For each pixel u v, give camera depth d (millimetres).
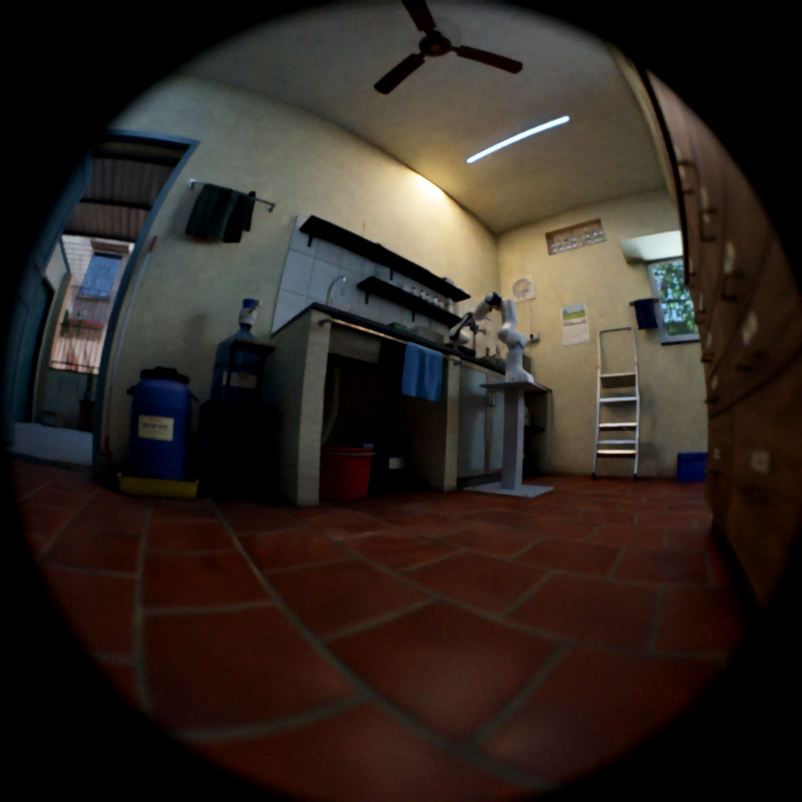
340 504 1304
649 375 2265
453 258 2935
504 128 1905
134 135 755
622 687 187
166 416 968
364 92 1574
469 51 940
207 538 647
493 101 1603
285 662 276
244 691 197
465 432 1947
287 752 125
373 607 464
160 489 899
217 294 1429
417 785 104
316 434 1238
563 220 2947
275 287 1682
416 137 2144
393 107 1767
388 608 465
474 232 3277
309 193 1813
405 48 1100
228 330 1486
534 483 2193
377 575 606
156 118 822
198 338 1364
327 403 1925
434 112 1816
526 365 3201
